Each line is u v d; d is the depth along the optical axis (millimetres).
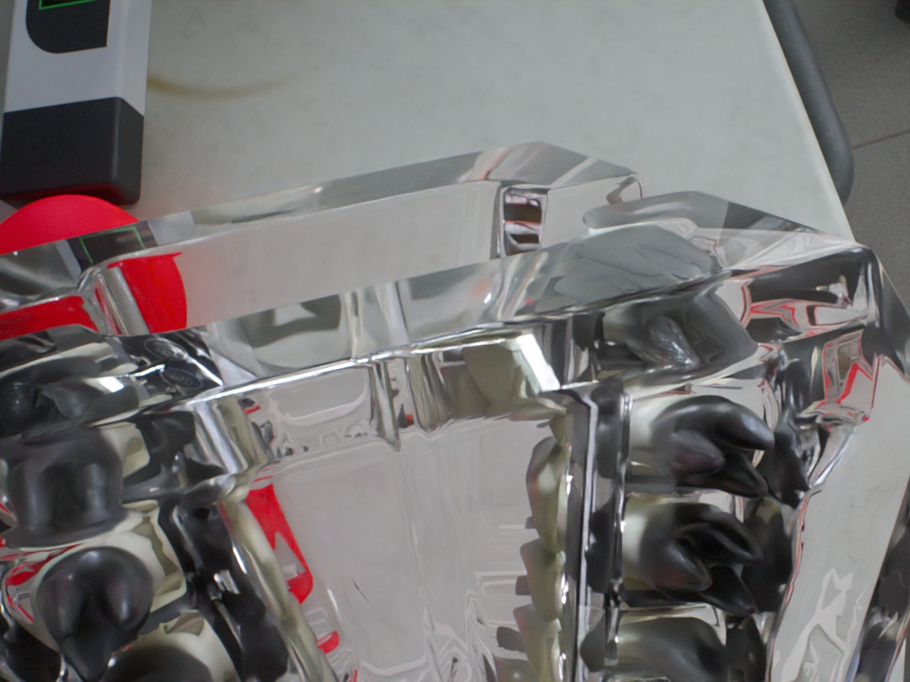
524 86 259
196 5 262
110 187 246
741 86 258
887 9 1186
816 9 1187
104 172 245
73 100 246
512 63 259
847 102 1179
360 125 259
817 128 376
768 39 259
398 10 261
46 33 248
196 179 259
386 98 259
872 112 1178
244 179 259
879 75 1180
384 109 259
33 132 246
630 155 257
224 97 260
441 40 260
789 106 258
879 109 1178
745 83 258
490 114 259
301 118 259
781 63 259
